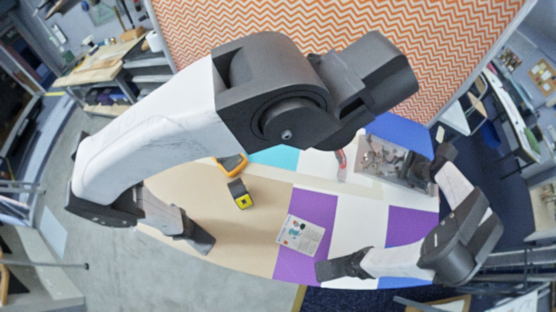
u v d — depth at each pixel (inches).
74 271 36.25
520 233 40.13
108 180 4.74
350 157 25.25
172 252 46.62
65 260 37.11
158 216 10.97
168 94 4.11
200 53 26.45
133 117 4.16
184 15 19.21
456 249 5.37
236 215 21.88
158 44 28.65
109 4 27.36
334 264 19.11
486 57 10.71
